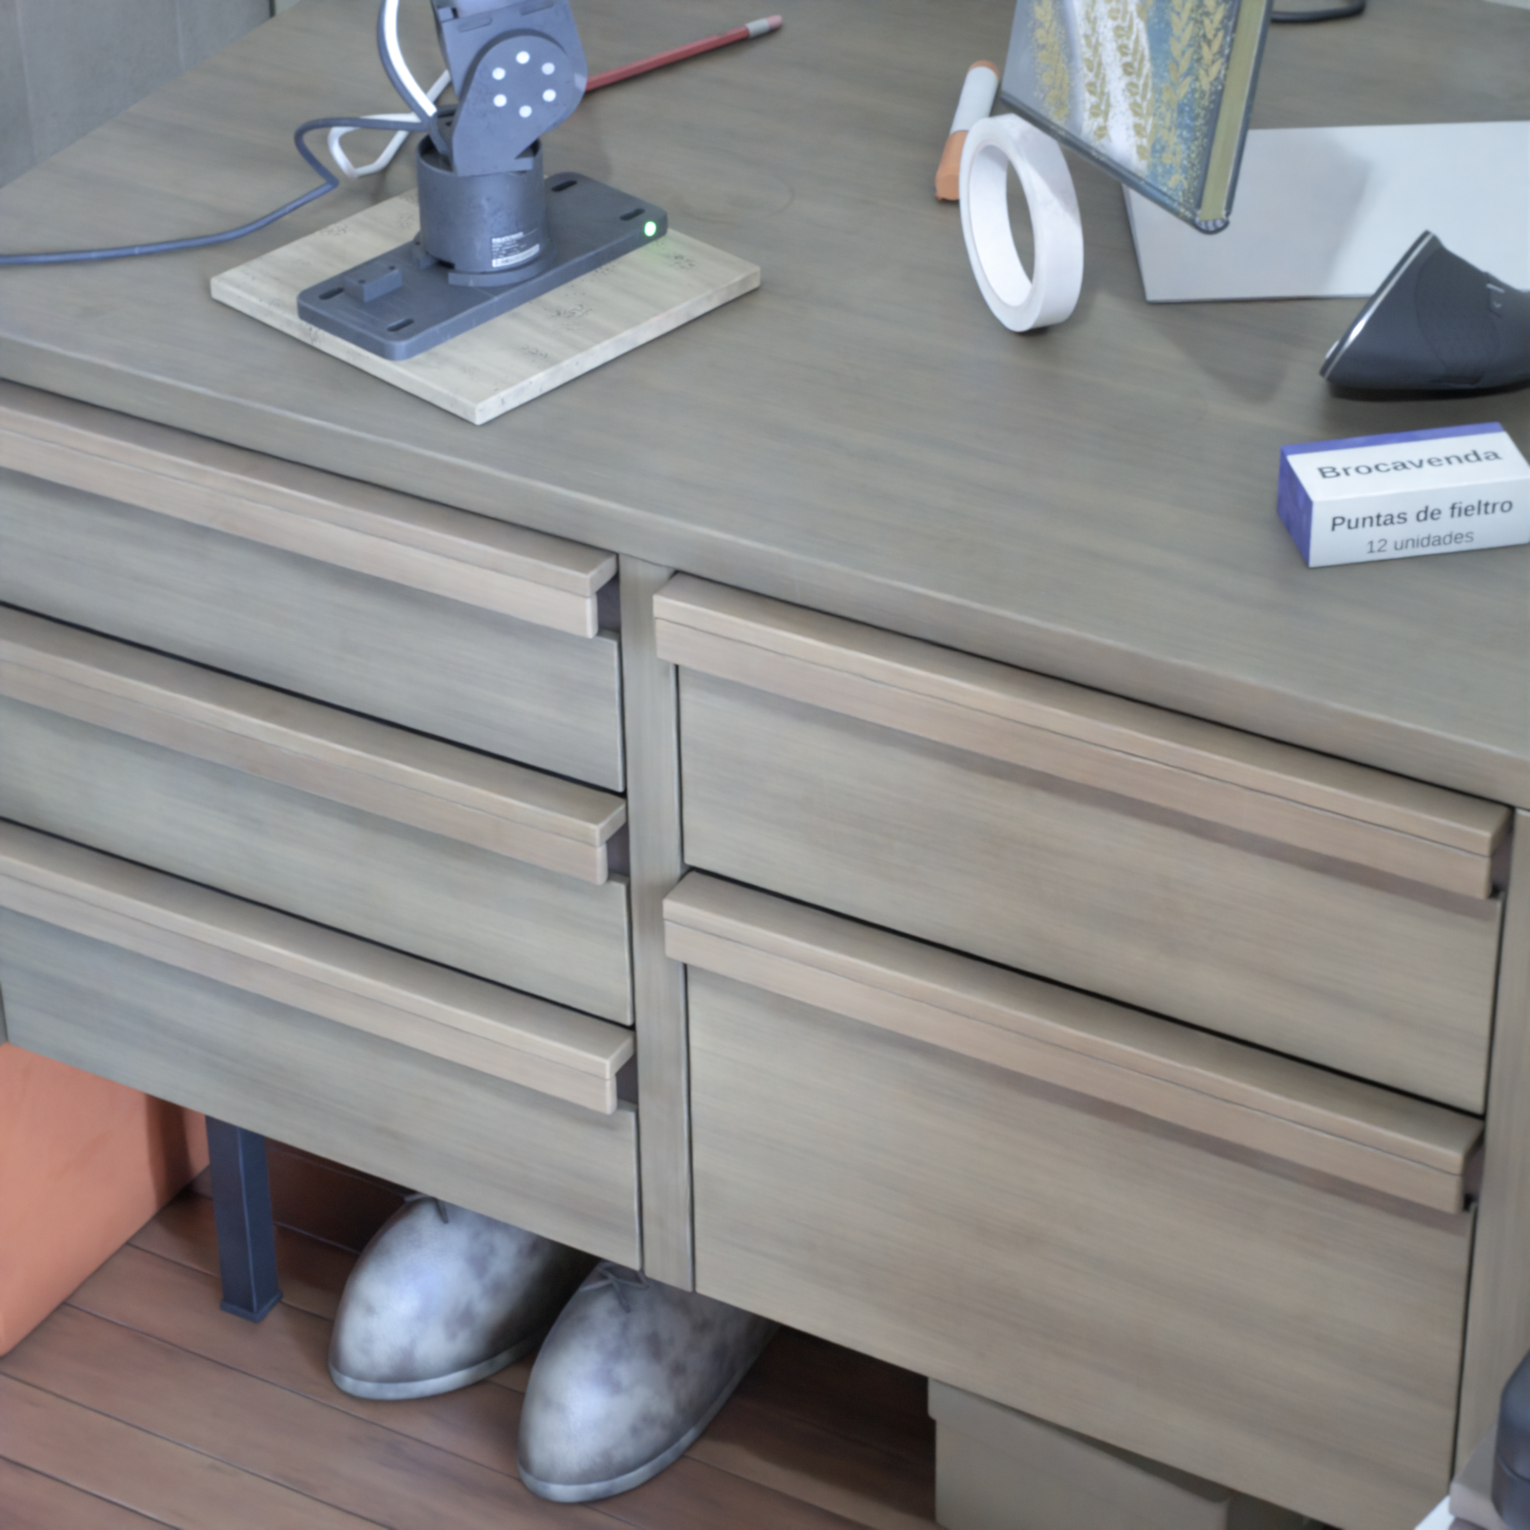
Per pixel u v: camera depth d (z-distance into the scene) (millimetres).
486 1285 2575
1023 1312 2100
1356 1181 1926
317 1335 2637
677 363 2087
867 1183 2111
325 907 2212
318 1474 2536
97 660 2188
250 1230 2612
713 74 2358
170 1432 2568
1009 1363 2122
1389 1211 1953
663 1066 2144
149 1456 2551
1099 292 2140
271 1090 2303
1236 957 1926
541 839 2080
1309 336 2098
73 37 2748
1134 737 1868
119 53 2794
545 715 2068
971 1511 2469
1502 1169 1903
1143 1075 1960
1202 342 2095
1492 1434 1678
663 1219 2197
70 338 2117
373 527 2035
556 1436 2480
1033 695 1893
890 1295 2141
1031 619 1888
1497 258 2150
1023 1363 2117
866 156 2271
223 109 2330
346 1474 2535
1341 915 1885
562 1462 2483
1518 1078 1875
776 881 2045
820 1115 2105
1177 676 1862
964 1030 2001
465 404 2037
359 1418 2575
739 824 2039
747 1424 2564
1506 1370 1958
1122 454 2006
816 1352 2616
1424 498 1910
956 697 1907
